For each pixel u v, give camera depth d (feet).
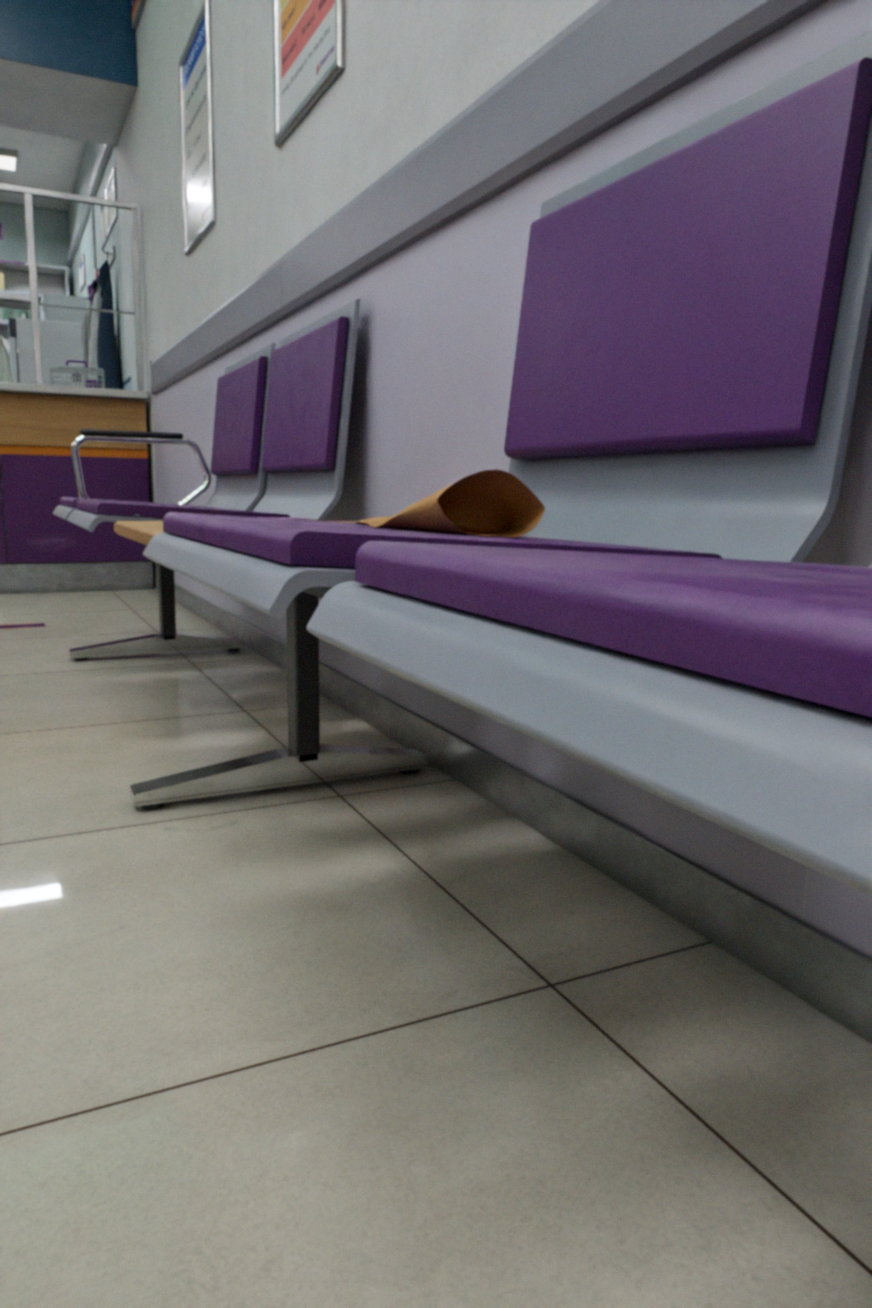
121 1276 1.765
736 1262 1.820
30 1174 2.024
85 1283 1.749
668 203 2.808
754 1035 2.591
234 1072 2.390
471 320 4.431
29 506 12.957
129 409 13.333
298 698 4.555
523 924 3.240
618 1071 2.419
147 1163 2.063
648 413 2.854
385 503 5.560
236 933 3.141
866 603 0.703
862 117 2.229
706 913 3.140
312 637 4.533
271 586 1.760
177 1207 1.937
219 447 8.355
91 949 3.017
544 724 0.854
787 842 0.587
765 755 0.634
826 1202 1.979
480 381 4.389
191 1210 1.930
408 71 4.889
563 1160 2.092
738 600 0.718
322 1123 2.202
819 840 0.570
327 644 6.740
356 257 5.565
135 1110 2.238
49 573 13.269
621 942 3.120
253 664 8.030
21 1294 1.723
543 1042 2.543
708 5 2.808
